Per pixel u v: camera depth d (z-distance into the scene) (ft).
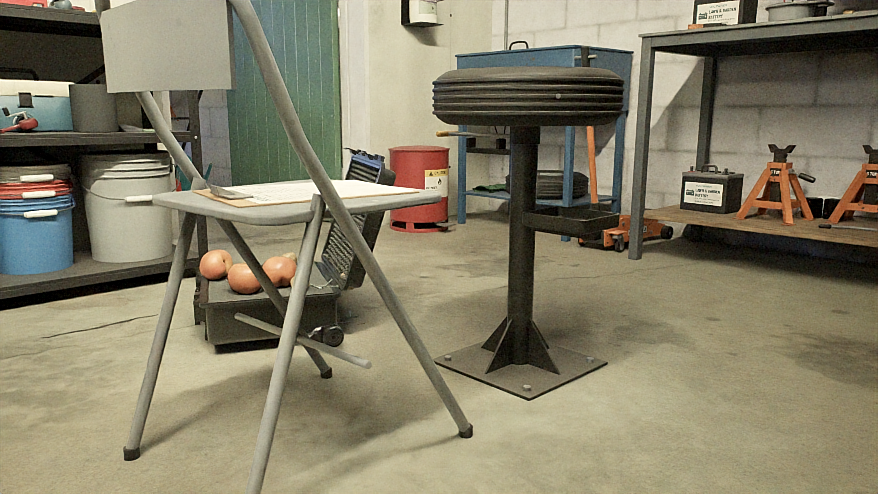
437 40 11.708
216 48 2.705
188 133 7.467
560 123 4.279
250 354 5.400
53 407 4.459
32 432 4.120
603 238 9.247
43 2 6.421
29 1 6.340
